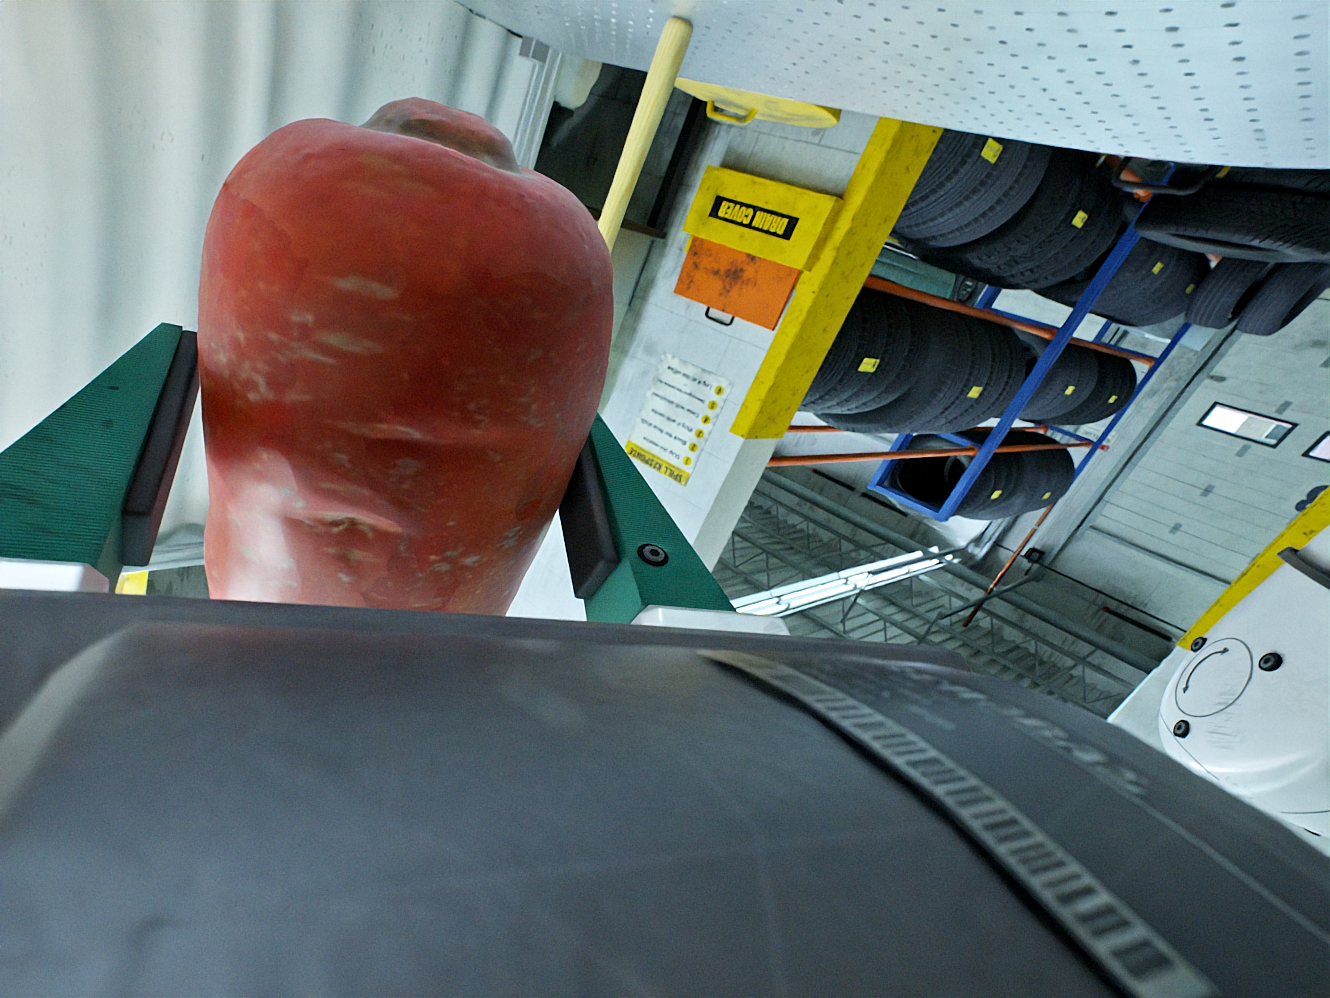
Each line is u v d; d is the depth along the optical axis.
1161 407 8.344
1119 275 4.084
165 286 1.044
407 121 0.068
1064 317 8.771
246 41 0.965
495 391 0.069
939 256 3.183
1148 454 8.403
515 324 0.067
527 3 0.926
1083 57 0.553
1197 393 8.098
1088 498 8.854
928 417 3.360
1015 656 9.068
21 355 0.988
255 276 0.065
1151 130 0.675
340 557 0.078
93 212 0.945
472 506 0.077
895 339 2.815
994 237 3.043
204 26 0.927
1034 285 3.643
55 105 0.885
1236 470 7.969
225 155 1.009
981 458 4.450
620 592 0.083
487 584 0.087
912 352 2.948
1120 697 8.872
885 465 4.808
